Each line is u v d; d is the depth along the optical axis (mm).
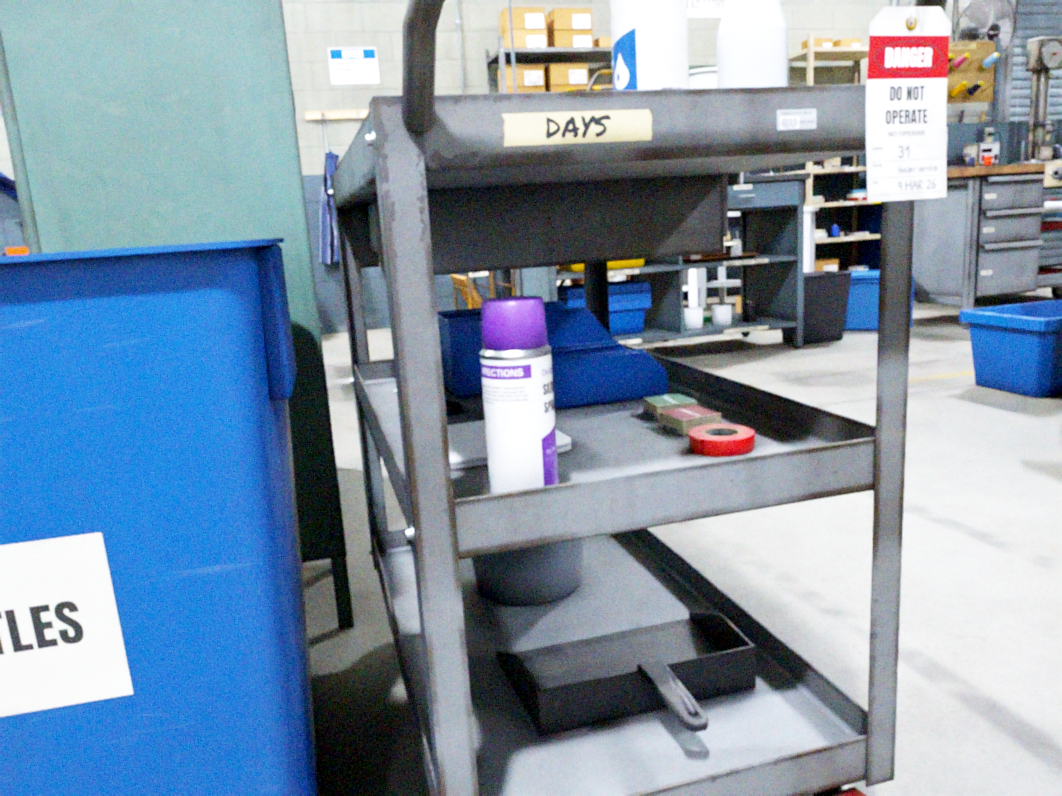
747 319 4456
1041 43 4956
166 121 1364
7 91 1297
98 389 520
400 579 1422
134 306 514
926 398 3146
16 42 1288
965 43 5054
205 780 598
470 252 987
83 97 1326
